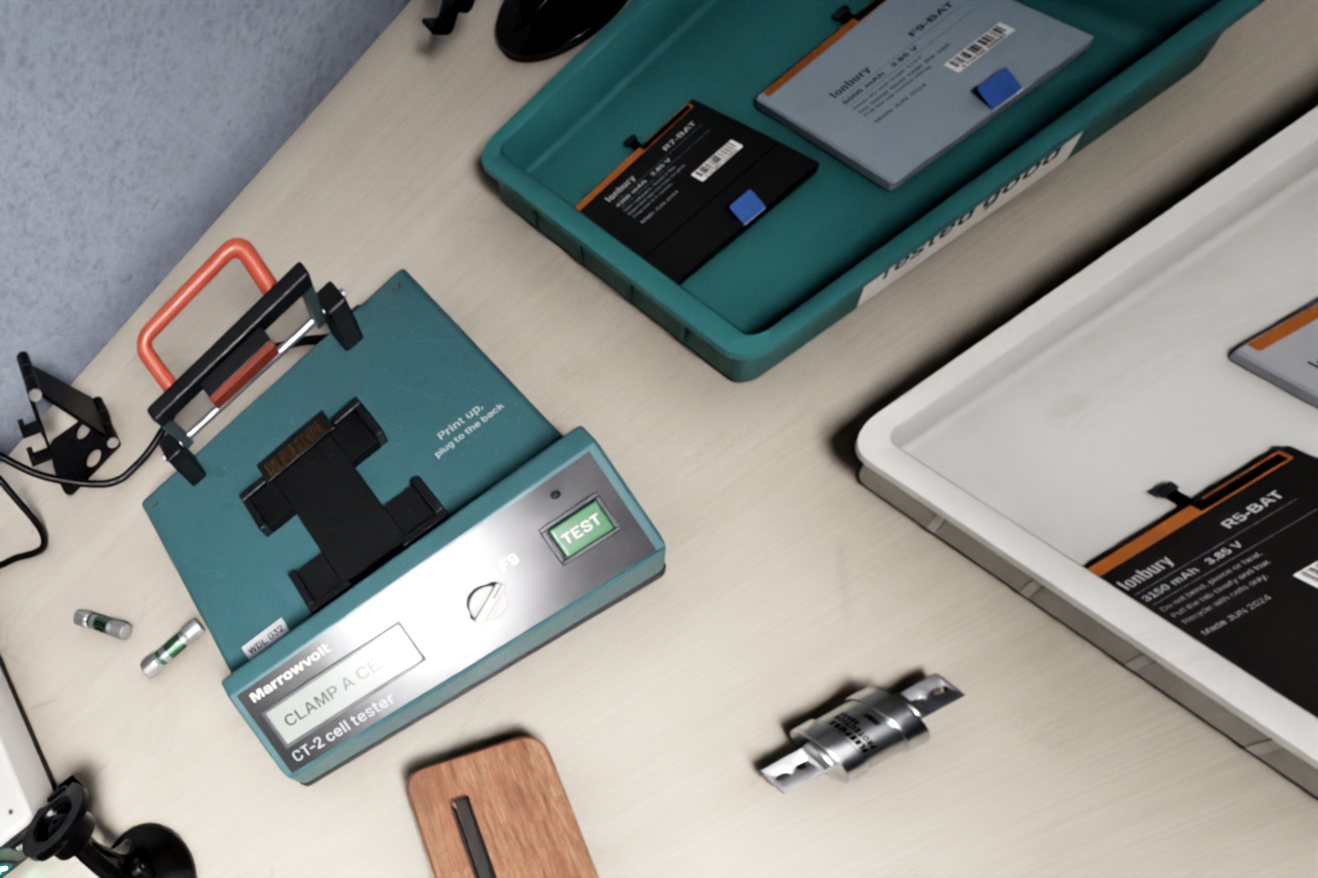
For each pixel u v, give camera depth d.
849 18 0.345
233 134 0.539
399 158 0.480
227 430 0.484
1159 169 0.285
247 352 0.392
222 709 0.494
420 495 0.391
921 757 0.297
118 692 0.549
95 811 0.544
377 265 0.478
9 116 0.478
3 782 0.533
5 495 0.662
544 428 0.368
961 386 0.286
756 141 0.357
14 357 0.615
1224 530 0.257
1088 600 0.256
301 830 0.447
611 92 0.404
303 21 0.498
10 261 0.552
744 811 0.327
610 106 0.405
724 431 0.354
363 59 0.509
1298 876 0.242
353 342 0.435
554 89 0.393
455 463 0.392
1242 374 0.263
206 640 0.510
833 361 0.334
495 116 0.446
